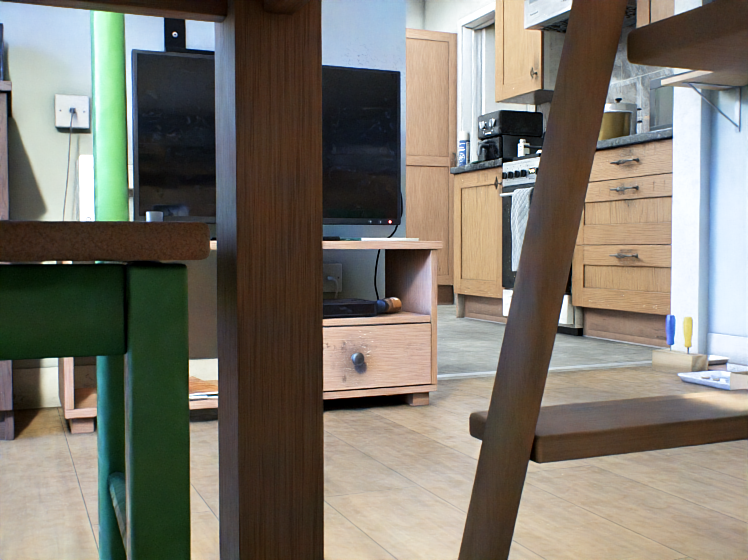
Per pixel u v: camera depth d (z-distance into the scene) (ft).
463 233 16.841
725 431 1.943
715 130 10.478
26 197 7.592
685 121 10.712
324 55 8.604
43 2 1.913
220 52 2.105
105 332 1.689
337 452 6.000
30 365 7.654
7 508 4.730
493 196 15.771
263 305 2.020
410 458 5.825
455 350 11.870
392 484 5.190
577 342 12.821
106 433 2.849
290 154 2.032
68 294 1.662
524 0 16.411
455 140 20.861
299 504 2.072
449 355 11.327
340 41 8.664
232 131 2.006
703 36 1.450
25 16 7.536
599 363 10.525
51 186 7.668
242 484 2.016
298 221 2.045
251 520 2.027
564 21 14.892
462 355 11.323
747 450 6.031
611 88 15.584
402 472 5.465
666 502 4.812
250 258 2.004
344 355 7.372
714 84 9.952
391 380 7.550
